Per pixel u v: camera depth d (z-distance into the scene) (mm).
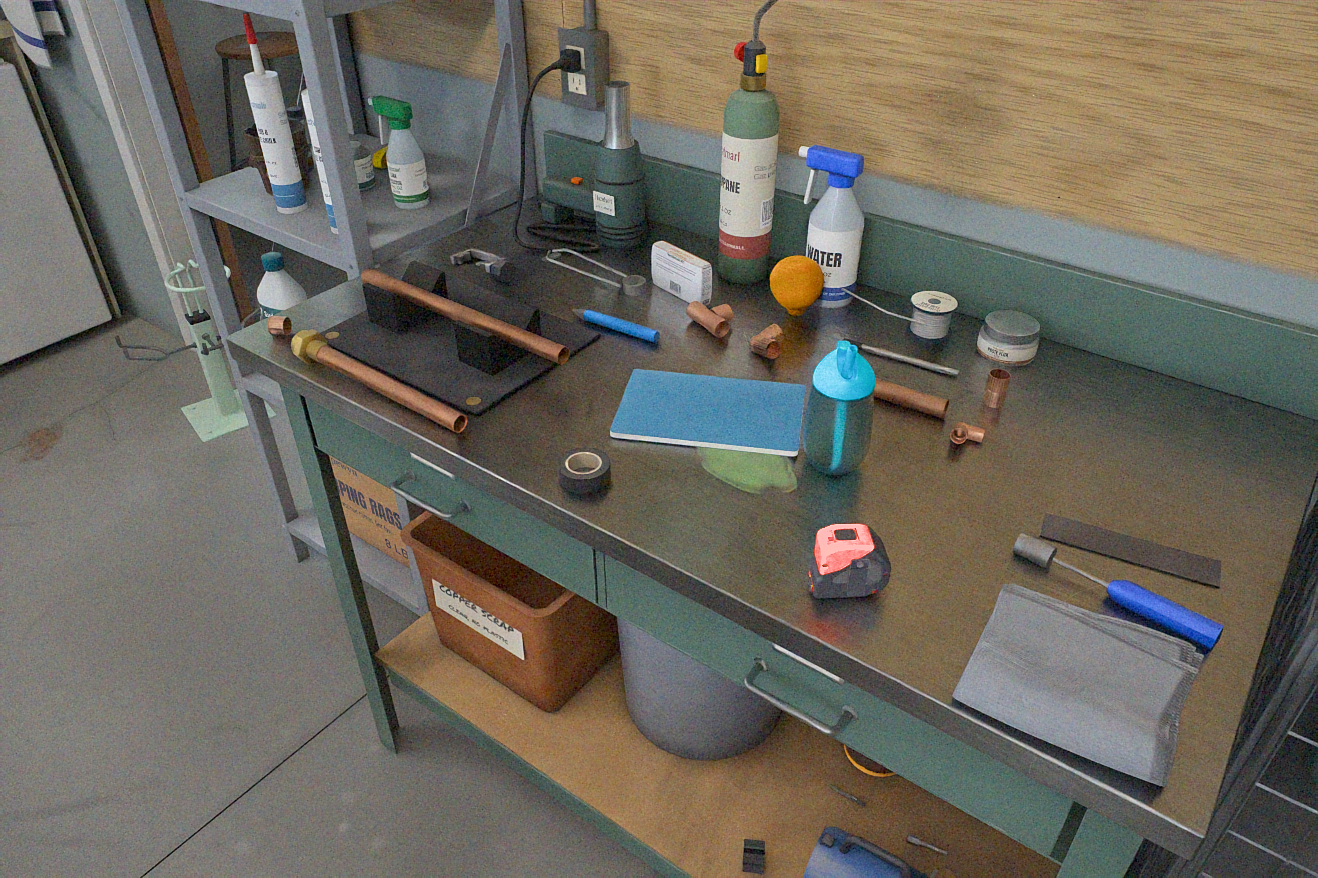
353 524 2059
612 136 1391
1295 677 815
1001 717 754
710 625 988
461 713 1580
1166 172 1093
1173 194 1100
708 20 1350
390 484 1266
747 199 1299
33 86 2680
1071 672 785
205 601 2090
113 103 2486
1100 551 922
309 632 2017
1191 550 926
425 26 1691
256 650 1978
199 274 2840
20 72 2661
